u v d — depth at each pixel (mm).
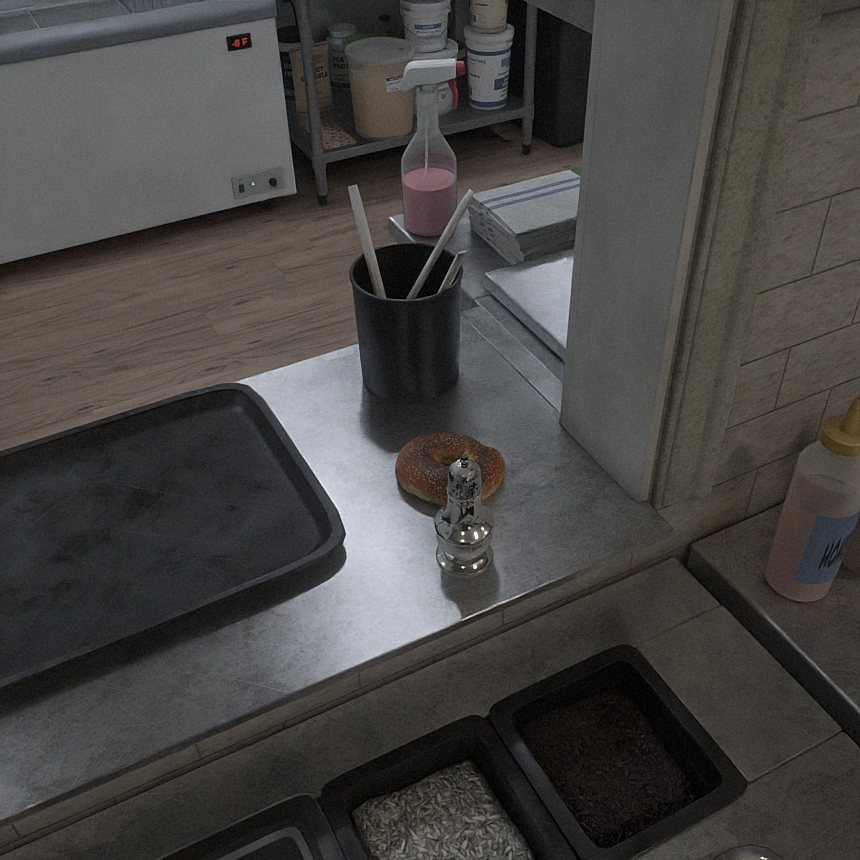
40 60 2846
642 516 902
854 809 784
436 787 837
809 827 774
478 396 1047
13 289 3172
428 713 862
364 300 971
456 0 4213
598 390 913
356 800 819
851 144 762
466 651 913
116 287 3167
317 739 845
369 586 844
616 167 775
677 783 848
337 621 816
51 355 2878
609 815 829
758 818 780
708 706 861
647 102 715
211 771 823
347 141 3526
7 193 3021
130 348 2897
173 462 972
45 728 742
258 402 1016
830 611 927
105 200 3180
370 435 1001
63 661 766
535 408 1029
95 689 769
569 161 3822
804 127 725
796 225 788
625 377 863
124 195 3200
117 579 854
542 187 1533
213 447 988
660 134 713
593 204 821
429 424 1013
